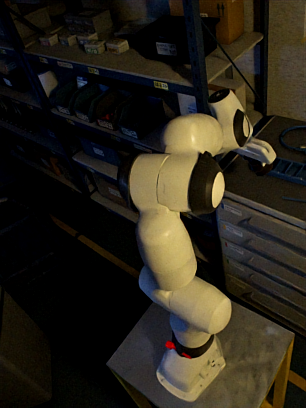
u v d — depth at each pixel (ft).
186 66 4.772
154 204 2.222
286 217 4.306
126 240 8.677
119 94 6.839
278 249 4.846
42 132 9.436
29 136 9.690
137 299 7.439
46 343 6.859
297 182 4.610
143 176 2.200
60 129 8.042
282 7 4.788
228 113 3.223
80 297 7.765
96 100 6.734
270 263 5.191
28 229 8.252
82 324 7.284
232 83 5.584
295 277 4.999
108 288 7.784
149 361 3.647
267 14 4.829
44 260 7.223
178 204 2.155
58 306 7.715
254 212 4.707
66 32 6.975
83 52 5.972
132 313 7.230
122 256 8.345
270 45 5.243
